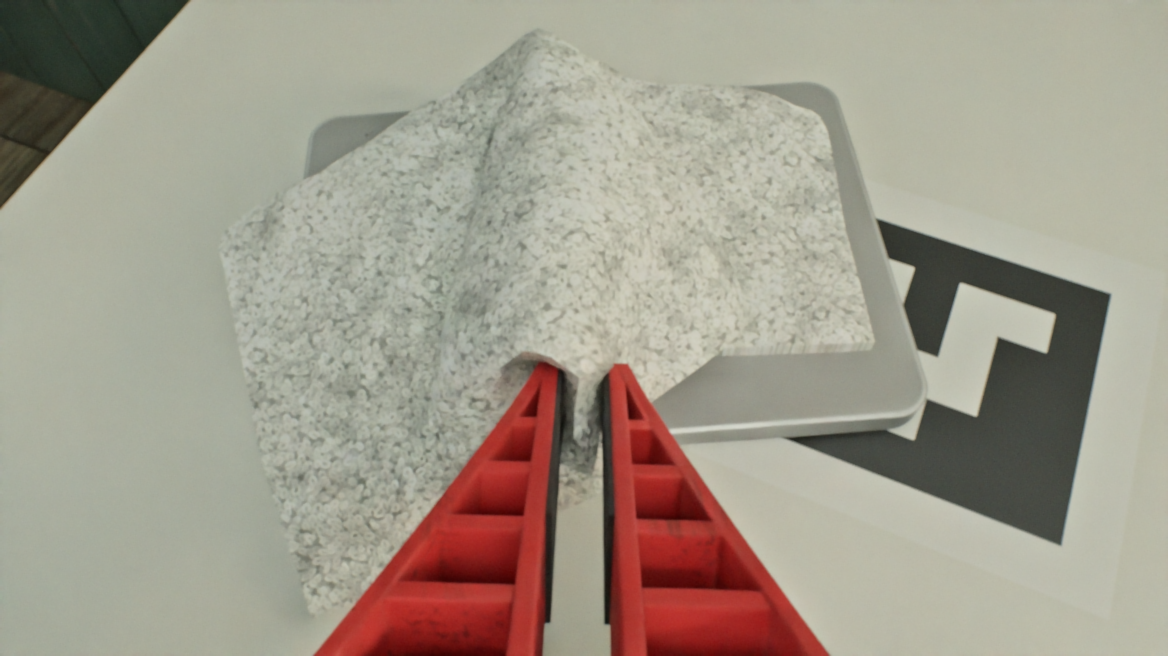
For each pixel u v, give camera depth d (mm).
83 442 225
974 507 209
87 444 225
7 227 259
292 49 291
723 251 215
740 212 232
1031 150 260
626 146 206
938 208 251
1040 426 218
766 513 210
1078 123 264
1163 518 206
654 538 126
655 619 112
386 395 209
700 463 216
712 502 133
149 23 1070
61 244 256
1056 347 228
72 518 215
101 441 225
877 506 210
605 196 194
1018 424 218
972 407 221
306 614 202
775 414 210
